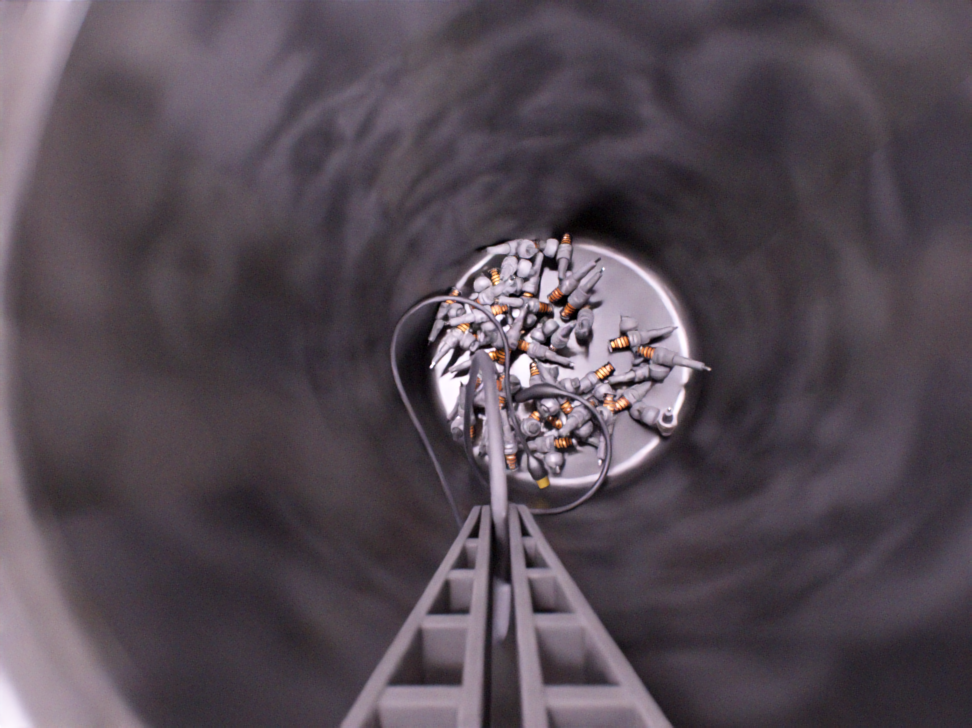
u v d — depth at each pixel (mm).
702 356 295
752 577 138
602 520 232
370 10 169
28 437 88
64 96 111
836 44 155
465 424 194
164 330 130
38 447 89
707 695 100
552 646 52
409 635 50
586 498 254
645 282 320
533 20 193
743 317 250
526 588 60
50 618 73
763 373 227
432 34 188
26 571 75
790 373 206
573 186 287
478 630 50
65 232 110
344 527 146
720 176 226
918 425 136
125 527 92
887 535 120
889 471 135
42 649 70
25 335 96
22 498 82
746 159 209
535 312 312
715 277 267
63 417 96
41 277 103
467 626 52
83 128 115
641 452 296
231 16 140
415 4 175
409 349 305
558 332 291
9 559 75
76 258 112
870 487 137
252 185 167
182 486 110
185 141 141
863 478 142
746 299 245
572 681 51
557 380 315
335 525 144
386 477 197
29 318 98
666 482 248
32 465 86
